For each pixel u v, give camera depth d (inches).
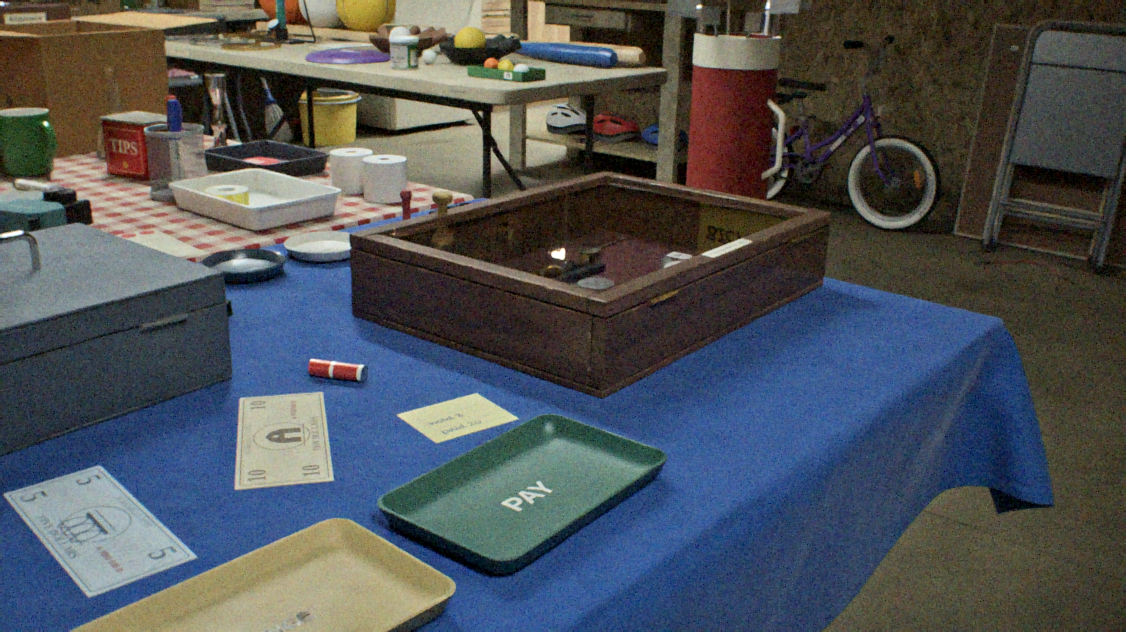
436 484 28.29
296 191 58.53
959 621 72.61
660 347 36.88
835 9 183.60
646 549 26.17
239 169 64.58
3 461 29.45
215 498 27.92
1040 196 163.34
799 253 44.23
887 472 36.12
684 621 26.30
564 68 125.97
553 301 34.94
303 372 36.18
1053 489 91.03
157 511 27.18
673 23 181.26
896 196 184.70
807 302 44.78
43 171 64.24
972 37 169.70
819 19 185.97
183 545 25.63
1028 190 164.41
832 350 39.49
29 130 62.95
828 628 71.63
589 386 34.94
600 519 27.49
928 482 41.61
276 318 41.20
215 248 50.14
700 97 103.61
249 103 245.29
